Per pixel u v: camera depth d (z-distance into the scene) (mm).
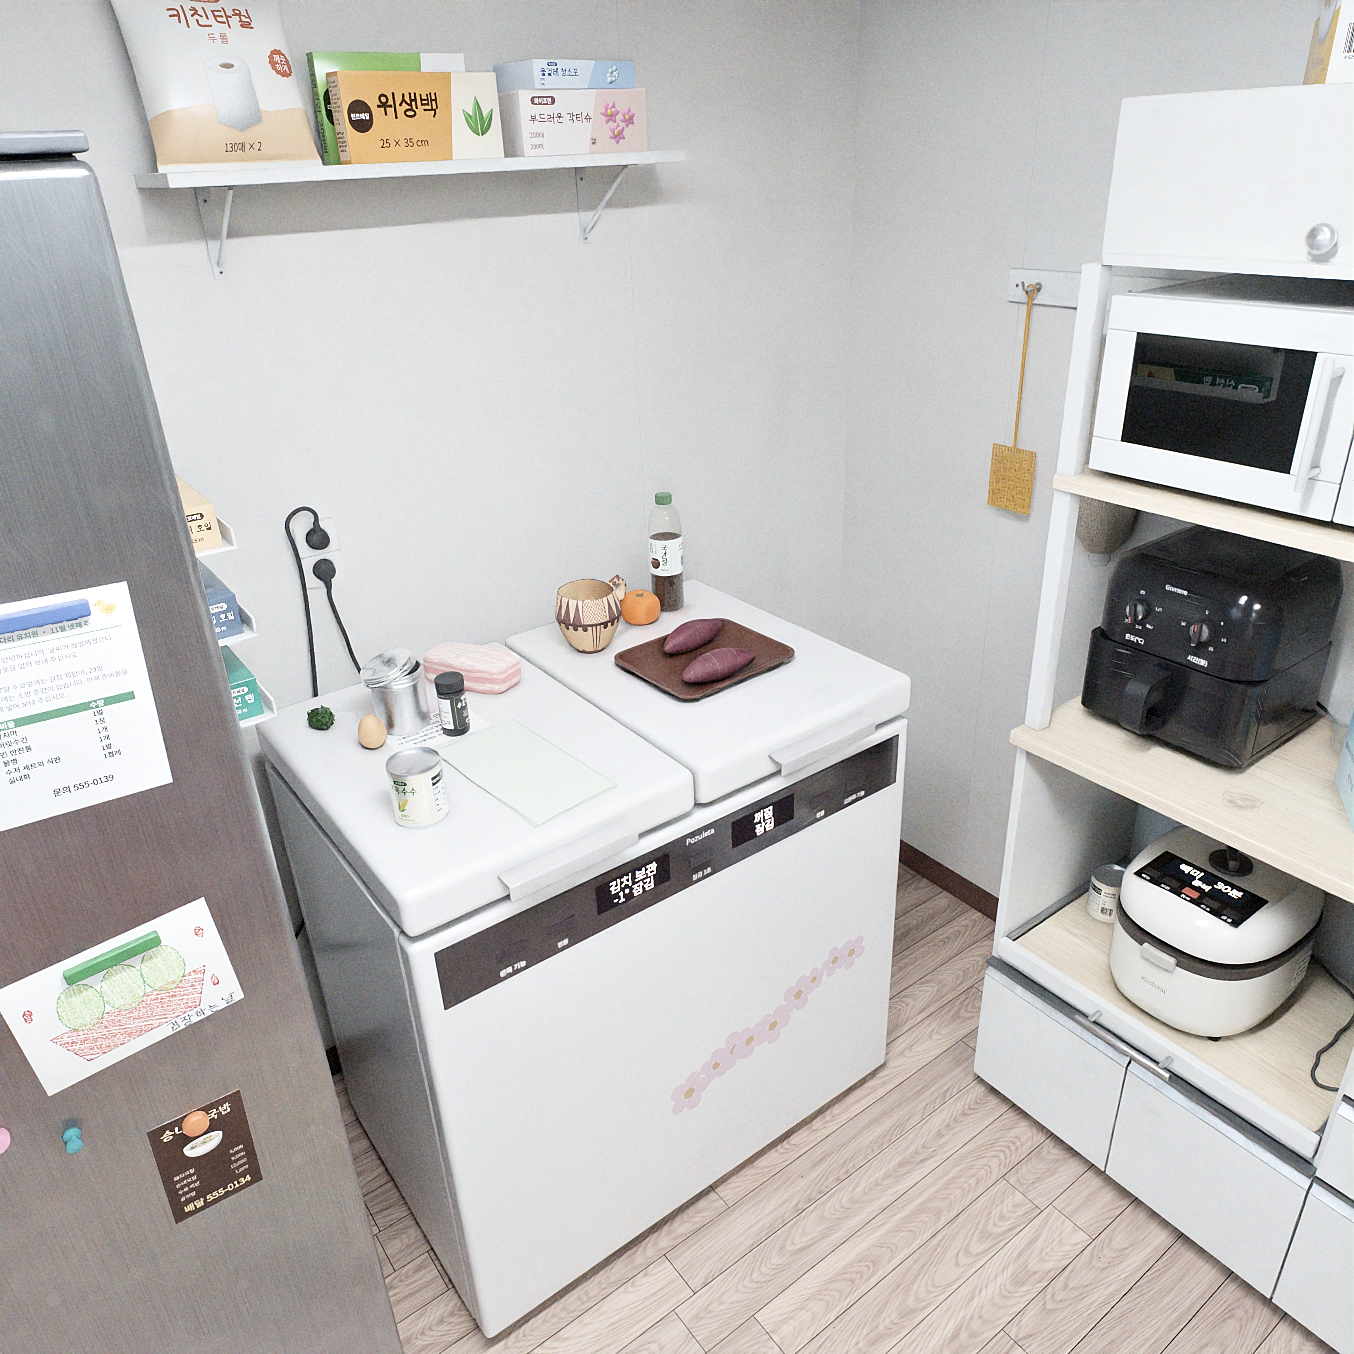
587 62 1677
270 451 1737
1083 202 1878
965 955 2510
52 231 826
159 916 1073
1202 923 1636
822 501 2559
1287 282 1484
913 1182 1970
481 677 1747
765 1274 1821
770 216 2179
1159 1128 1765
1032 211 1963
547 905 1439
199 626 998
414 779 1385
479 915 1384
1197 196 1339
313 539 1797
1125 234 1429
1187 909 1660
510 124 1689
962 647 2429
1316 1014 1772
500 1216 1605
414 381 1843
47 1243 1123
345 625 1921
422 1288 1823
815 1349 1704
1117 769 1645
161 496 939
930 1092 2154
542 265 1913
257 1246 1297
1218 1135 1670
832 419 2485
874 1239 1871
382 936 1425
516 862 1376
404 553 1943
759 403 2334
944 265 2156
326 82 1546
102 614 943
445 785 1513
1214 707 1578
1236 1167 1660
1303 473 1267
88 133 1446
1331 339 1238
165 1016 1115
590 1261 1785
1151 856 1780
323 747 1625
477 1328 1757
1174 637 1597
